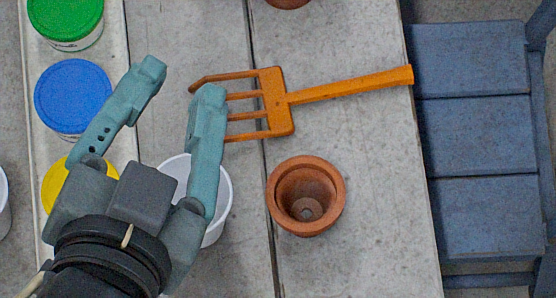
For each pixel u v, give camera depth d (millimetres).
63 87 1404
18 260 1404
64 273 810
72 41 1439
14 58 1477
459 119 1683
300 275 1389
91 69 1410
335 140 1434
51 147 1439
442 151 1670
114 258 820
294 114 1445
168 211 859
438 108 1688
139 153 1437
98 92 1401
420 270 1386
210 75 1438
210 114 924
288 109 1432
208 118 921
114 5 1490
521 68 1702
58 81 1407
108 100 903
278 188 1361
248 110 1449
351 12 1481
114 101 903
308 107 1447
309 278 1387
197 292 1386
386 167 1423
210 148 912
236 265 1394
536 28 1680
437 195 1652
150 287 832
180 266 852
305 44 1471
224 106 933
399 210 1407
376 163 1425
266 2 1489
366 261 1391
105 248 823
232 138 1415
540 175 1677
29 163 1437
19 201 1424
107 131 889
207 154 909
